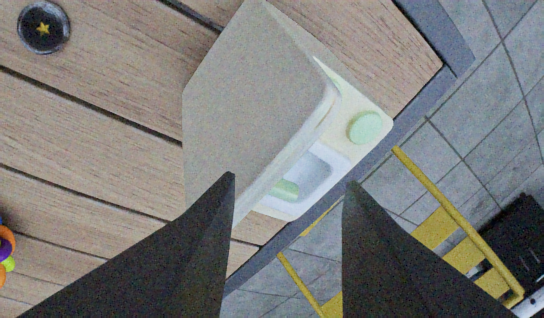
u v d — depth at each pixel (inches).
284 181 5.46
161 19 7.17
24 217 10.34
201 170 5.49
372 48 8.88
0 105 7.42
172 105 8.82
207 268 2.45
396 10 8.17
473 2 38.26
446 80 10.21
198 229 2.31
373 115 5.52
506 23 41.49
